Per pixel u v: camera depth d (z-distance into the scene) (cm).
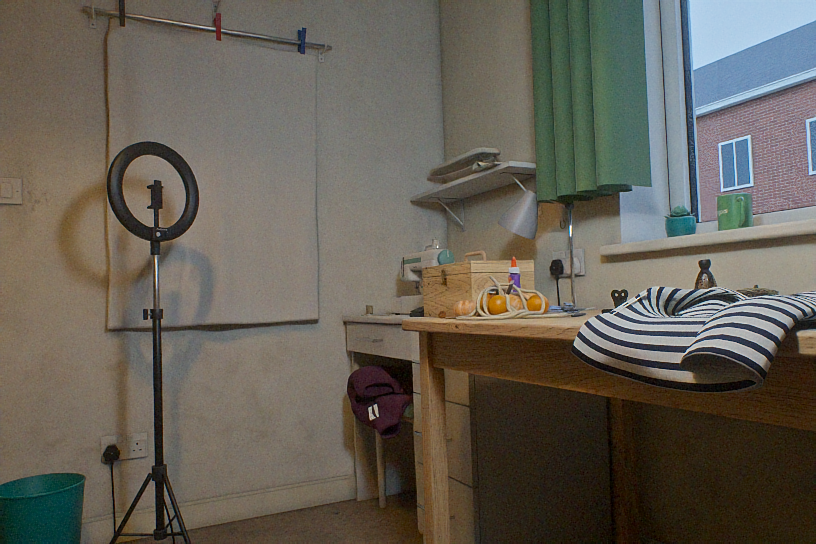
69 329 209.6
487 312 133.9
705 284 125.5
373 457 250.5
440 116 279.3
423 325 140.7
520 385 174.4
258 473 235.3
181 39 227.1
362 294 258.0
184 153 223.3
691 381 71.7
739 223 153.6
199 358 227.8
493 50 243.4
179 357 224.8
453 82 271.1
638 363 79.3
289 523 224.5
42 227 207.6
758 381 62.1
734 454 152.7
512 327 110.2
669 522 170.5
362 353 250.6
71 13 214.8
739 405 75.8
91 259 213.7
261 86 237.2
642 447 178.7
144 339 219.9
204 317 224.0
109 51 214.6
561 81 183.4
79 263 212.0
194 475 225.0
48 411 205.7
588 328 90.7
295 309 240.3
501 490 169.8
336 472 249.0
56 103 211.3
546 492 176.6
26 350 203.8
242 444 233.2
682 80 191.7
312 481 243.5
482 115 250.9
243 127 234.4
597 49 168.6
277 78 240.7
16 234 204.2
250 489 233.6
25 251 205.1
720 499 156.3
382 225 263.7
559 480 178.8
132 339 218.1
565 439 180.6
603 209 191.3
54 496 178.5
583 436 183.6
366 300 258.7
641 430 178.9
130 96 216.5
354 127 260.2
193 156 225.6
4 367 200.8
